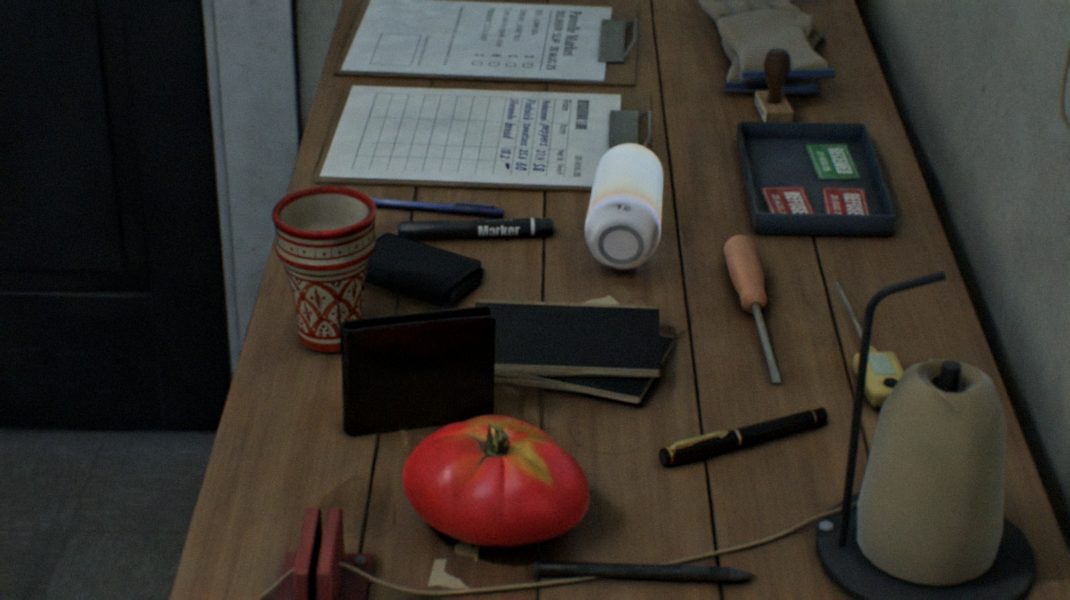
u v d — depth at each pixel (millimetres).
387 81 1948
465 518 1215
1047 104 1443
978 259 1663
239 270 2729
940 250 1633
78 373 2844
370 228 1425
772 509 1294
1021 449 1363
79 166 2677
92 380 2850
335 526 1188
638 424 1385
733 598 1209
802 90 1917
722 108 1897
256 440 1361
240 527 1269
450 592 1206
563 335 1452
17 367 2840
